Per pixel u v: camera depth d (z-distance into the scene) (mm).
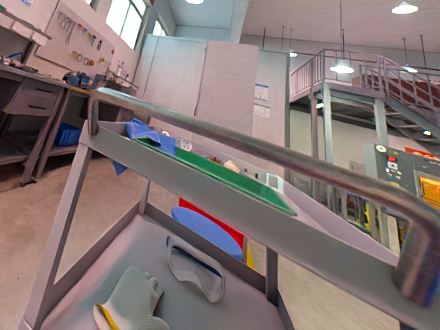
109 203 1864
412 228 217
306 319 1417
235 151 1776
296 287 1722
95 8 3458
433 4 5637
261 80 4103
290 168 248
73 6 2935
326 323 1454
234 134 277
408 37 6991
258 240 279
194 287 607
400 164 4095
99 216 1628
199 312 537
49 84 1756
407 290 222
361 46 8060
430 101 5236
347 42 8125
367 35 7437
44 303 361
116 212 1765
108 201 1892
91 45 3405
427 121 4576
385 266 238
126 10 4793
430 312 219
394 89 5525
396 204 211
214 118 1927
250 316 587
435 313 218
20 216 1355
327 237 259
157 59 5190
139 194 2268
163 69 5016
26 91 1561
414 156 4072
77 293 469
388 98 4886
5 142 1957
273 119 3803
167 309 511
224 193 307
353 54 8054
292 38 8939
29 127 2527
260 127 3831
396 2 5870
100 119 3158
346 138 7286
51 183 1862
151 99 4847
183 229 826
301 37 8676
